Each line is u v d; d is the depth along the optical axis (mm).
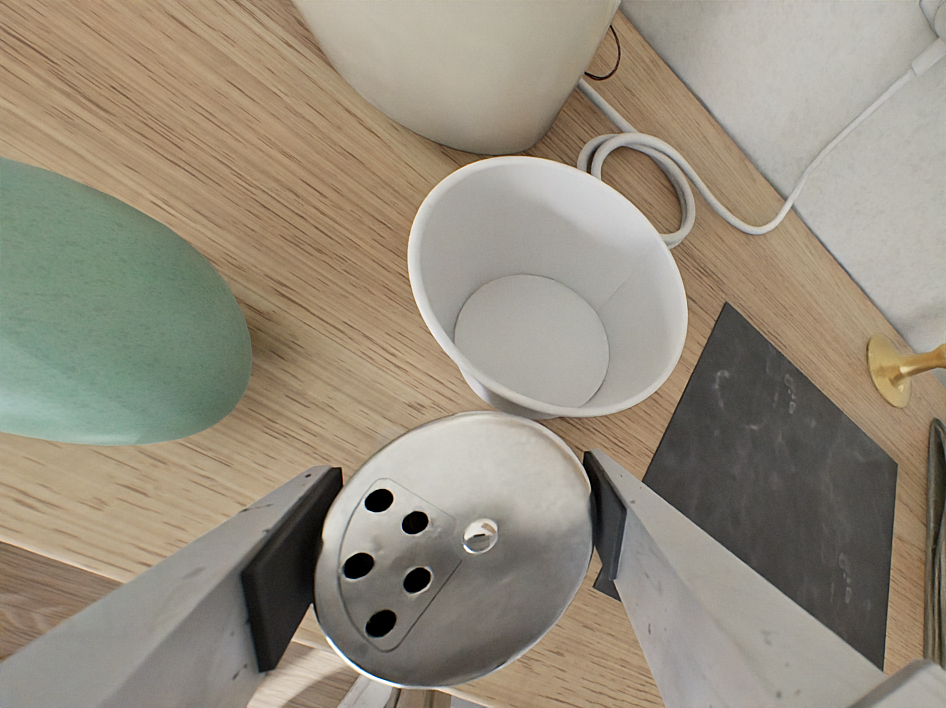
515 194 120
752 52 271
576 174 120
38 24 111
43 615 506
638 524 69
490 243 135
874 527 274
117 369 74
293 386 121
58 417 71
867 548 262
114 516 96
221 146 127
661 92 274
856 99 266
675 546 61
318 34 129
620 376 158
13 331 64
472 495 70
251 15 142
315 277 132
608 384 165
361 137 152
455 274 127
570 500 80
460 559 66
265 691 592
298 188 136
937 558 298
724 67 286
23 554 509
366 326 136
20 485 89
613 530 77
